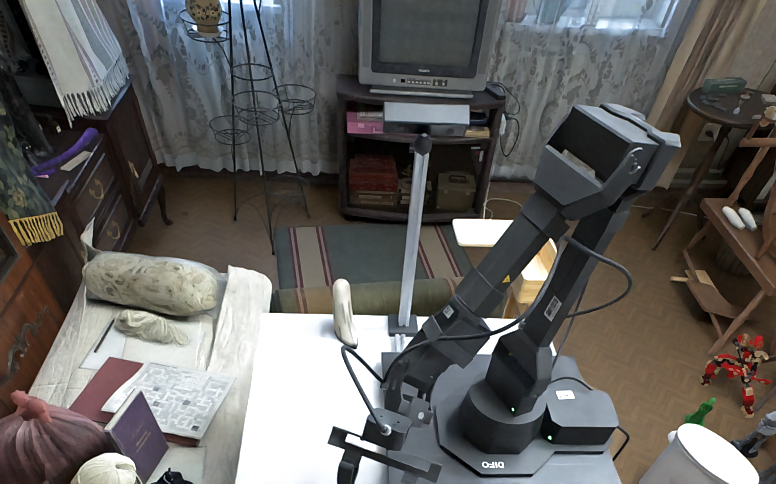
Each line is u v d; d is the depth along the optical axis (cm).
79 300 146.7
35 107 194.3
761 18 257.7
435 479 62.9
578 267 59.7
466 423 79.6
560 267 62.0
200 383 132.0
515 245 53.7
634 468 193.7
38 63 190.4
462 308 56.9
